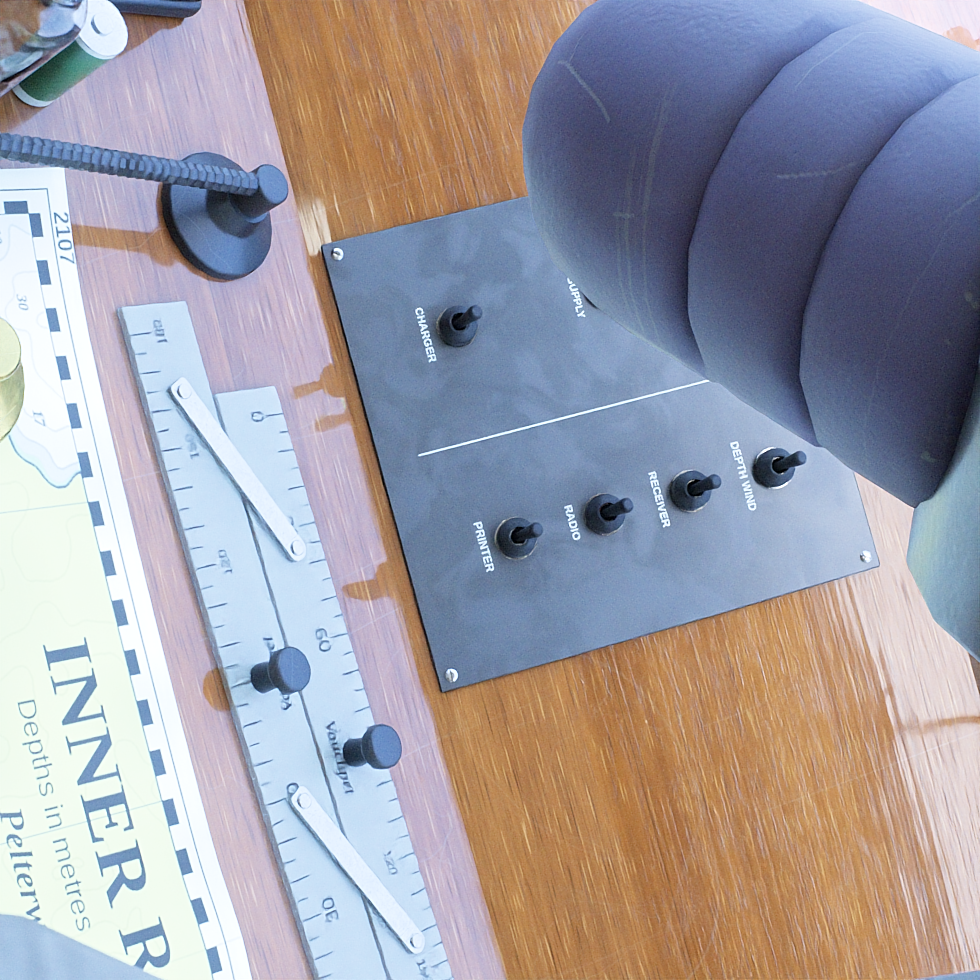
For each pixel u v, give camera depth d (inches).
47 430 25.20
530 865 29.39
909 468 2.75
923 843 30.28
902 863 30.19
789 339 2.84
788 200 2.77
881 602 30.74
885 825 30.24
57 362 25.65
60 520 24.96
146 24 28.79
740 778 30.03
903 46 2.84
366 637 28.86
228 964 24.89
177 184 26.57
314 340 29.80
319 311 30.08
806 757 30.22
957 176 2.61
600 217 3.07
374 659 28.86
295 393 29.14
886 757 30.39
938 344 2.60
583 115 3.07
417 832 28.51
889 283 2.63
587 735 29.80
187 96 29.07
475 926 28.89
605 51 3.06
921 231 2.61
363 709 28.13
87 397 25.90
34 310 25.57
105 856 23.96
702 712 30.09
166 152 28.39
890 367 2.66
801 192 2.75
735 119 2.88
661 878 29.64
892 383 2.67
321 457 29.20
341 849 26.86
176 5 28.82
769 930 29.75
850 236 2.69
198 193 28.11
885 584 30.79
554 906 29.35
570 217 3.14
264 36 30.67
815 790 30.16
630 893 29.54
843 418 2.79
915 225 2.62
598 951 29.34
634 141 2.98
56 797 23.64
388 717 28.74
